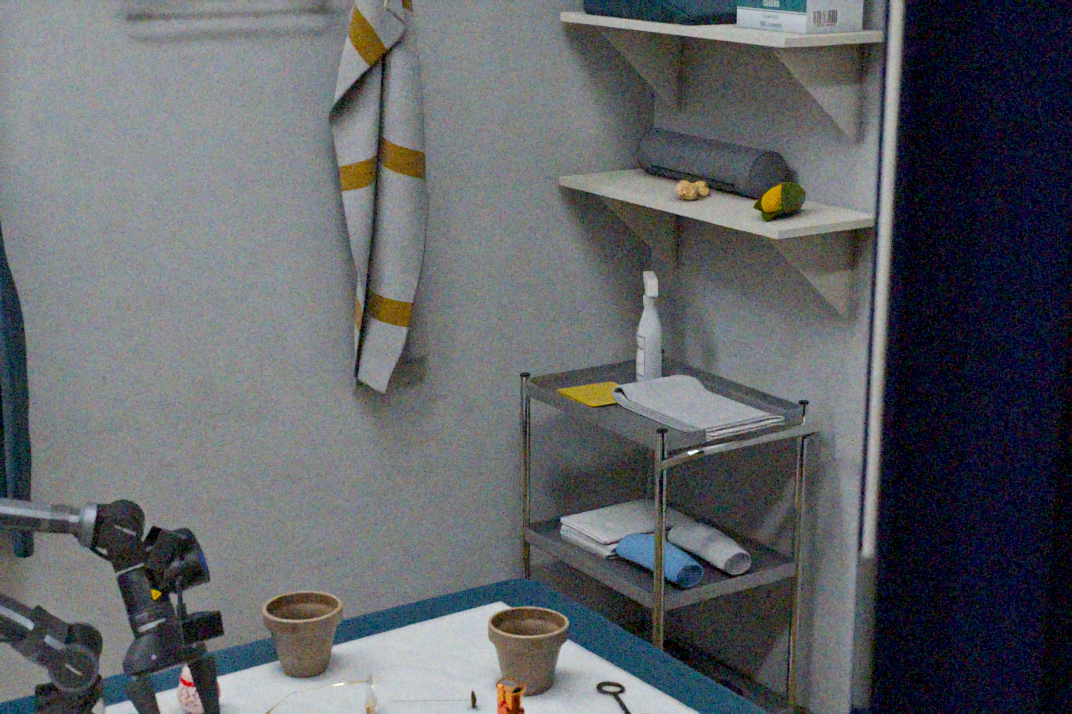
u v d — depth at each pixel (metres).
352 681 2.588
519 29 3.825
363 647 2.703
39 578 3.481
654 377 3.910
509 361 3.989
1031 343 1.331
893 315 1.314
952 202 1.351
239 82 3.497
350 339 3.753
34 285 3.355
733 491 4.014
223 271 3.561
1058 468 1.449
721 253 3.937
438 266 3.836
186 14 3.409
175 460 3.589
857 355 3.621
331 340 3.729
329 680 2.591
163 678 2.604
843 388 3.668
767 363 3.857
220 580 3.701
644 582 3.696
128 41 3.357
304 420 3.733
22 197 3.308
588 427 4.151
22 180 3.301
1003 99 1.310
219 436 3.632
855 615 1.421
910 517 1.418
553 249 3.993
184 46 3.420
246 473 3.683
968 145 1.336
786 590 3.906
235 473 3.669
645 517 3.932
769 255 3.804
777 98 3.717
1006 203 1.322
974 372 1.367
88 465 3.488
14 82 3.256
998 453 1.364
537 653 2.513
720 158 3.721
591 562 3.734
